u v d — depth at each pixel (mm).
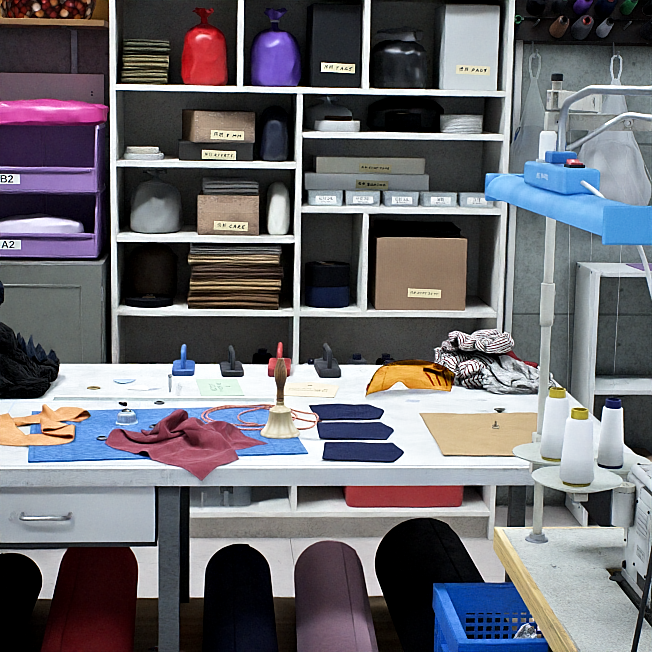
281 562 4598
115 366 3640
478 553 4721
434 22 4870
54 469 2687
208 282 4673
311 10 4631
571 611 2116
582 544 2425
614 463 2407
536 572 2282
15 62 4879
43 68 4889
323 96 4945
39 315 4531
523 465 2765
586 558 2354
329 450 2844
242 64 4541
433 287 4735
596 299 4888
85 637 2981
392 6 4910
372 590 4361
